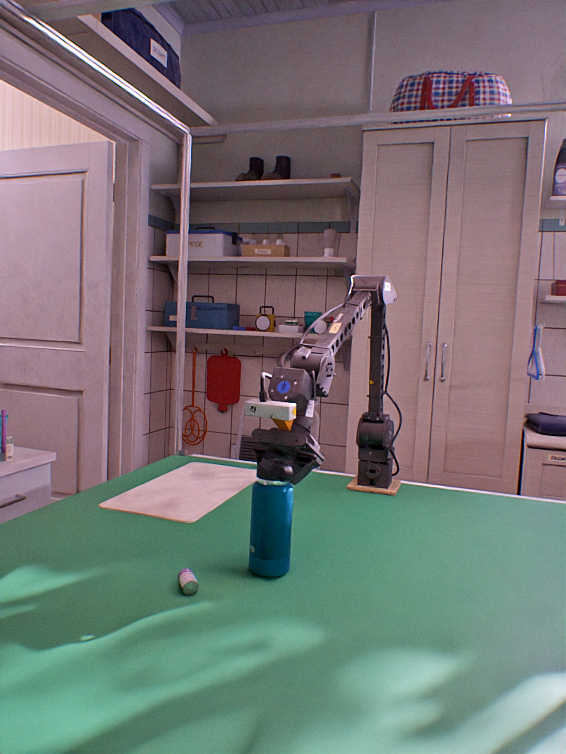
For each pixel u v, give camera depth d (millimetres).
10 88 3210
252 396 2866
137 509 1271
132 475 1562
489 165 2041
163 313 2890
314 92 2667
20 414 2870
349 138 2630
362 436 1508
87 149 2615
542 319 2422
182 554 1046
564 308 2392
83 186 2650
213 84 2824
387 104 2566
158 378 2887
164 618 816
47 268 2750
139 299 2644
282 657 733
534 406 2437
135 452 2701
